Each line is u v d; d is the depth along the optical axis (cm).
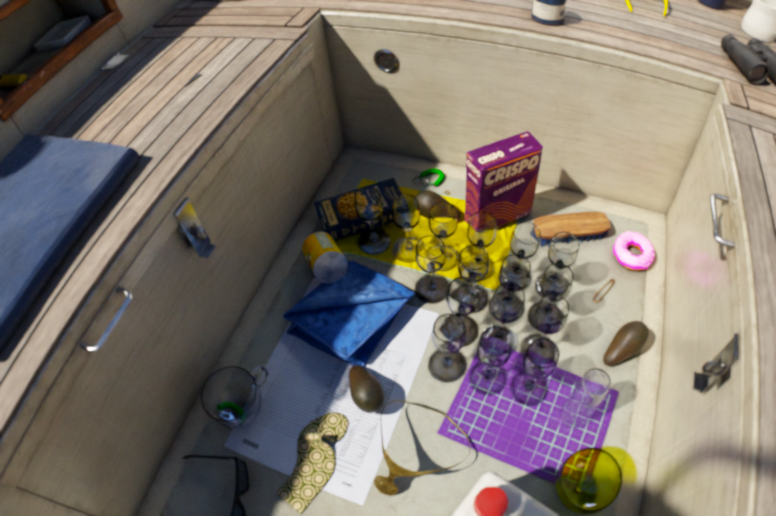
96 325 65.0
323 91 118.5
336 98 126.3
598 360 94.0
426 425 90.1
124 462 77.9
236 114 85.6
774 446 41.1
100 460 71.7
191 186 79.2
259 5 112.0
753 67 76.6
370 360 99.1
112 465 74.8
